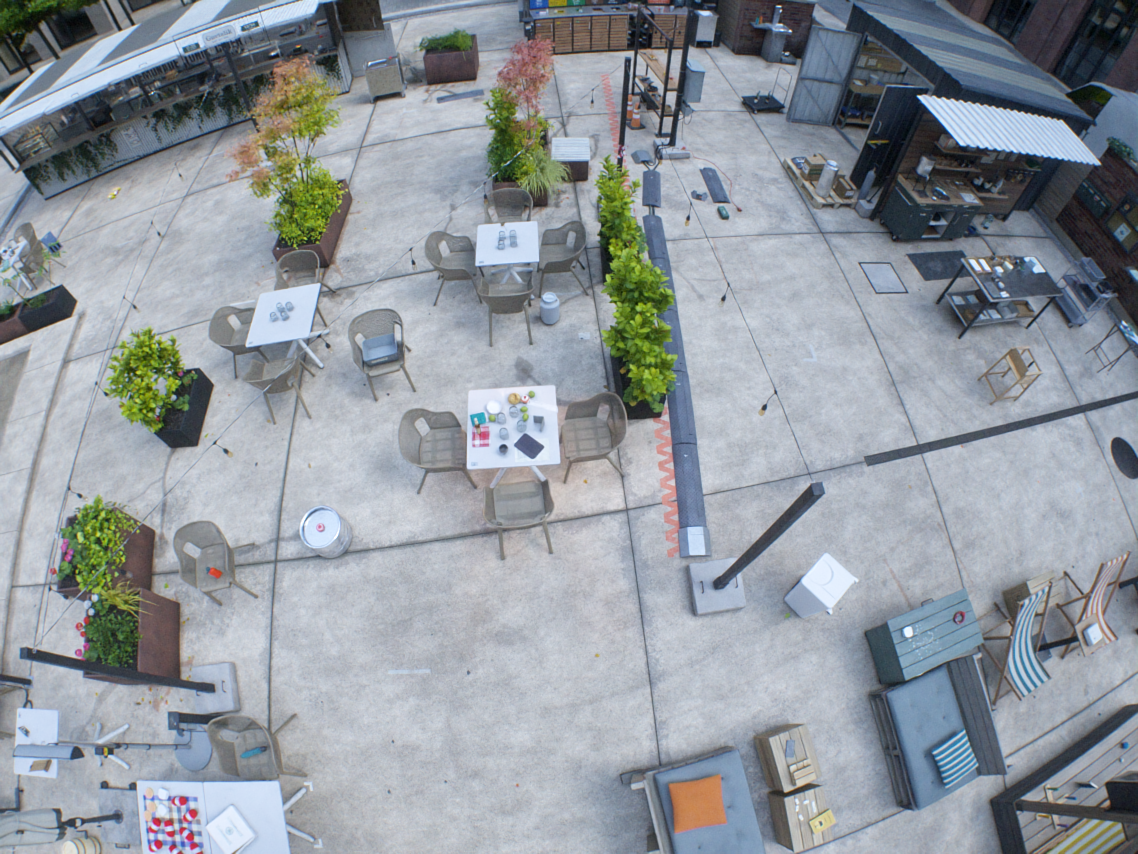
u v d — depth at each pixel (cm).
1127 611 452.9
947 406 591.0
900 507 529.7
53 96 679.0
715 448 563.9
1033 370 622.8
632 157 805.8
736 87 950.4
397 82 890.5
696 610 476.4
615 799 406.0
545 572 503.6
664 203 750.2
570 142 758.5
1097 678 420.3
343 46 910.8
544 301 609.1
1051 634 450.8
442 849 381.8
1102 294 594.6
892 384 604.9
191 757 399.7
